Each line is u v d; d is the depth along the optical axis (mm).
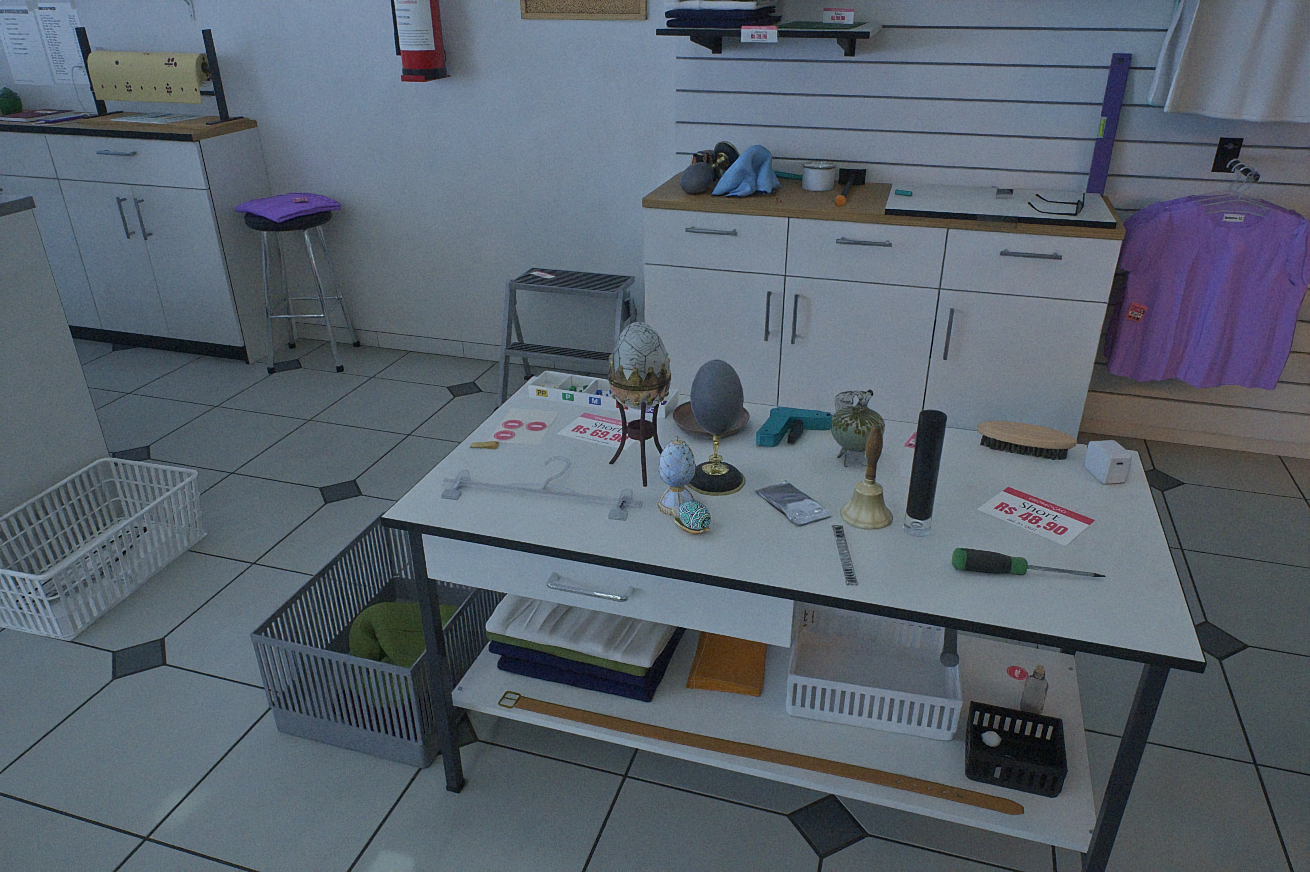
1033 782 1525
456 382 3565
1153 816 1740
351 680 1793
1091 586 1316
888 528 1454
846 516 1471
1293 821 1728
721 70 2975
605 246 3388
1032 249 2545
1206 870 1636
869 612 1291
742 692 1748
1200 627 2232
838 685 1638
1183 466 2943
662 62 3039
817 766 1589
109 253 3671
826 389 2911
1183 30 2397
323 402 3408
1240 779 1817
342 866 1653
